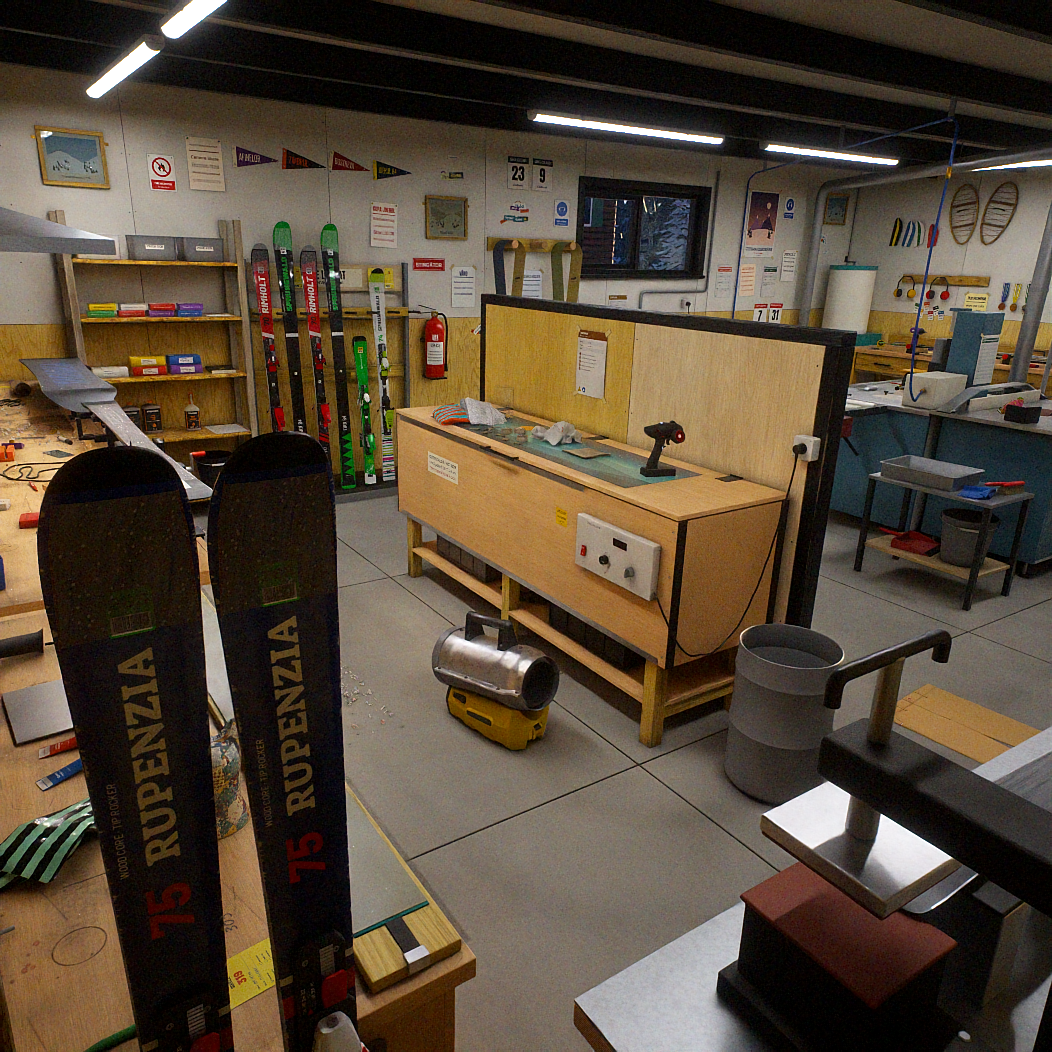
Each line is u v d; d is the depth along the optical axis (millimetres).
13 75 4559
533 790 2786
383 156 5782
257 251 5378
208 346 5487
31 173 4716
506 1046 1901
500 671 2915
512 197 6426
